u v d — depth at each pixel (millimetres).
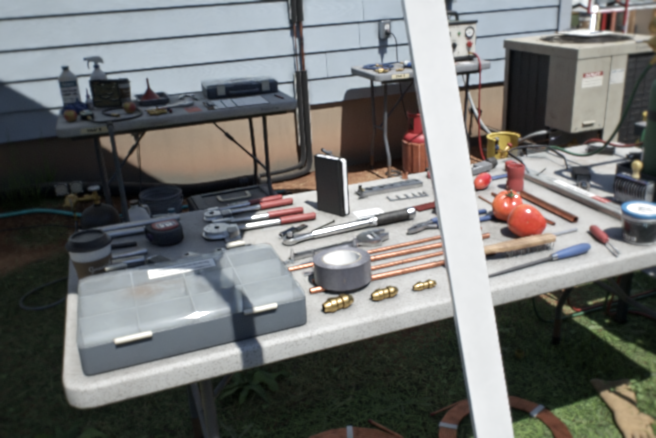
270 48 4150
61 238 3583
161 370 1059
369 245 1476
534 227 1450
